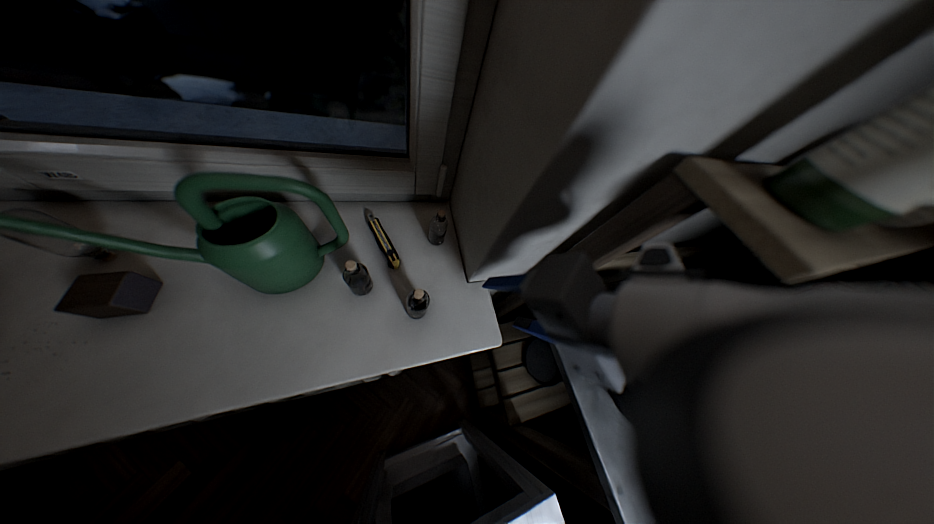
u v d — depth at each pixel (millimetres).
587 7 150
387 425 914
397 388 989
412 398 983
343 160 400
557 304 173
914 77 202
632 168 233
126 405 261
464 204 454
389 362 348
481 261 381
